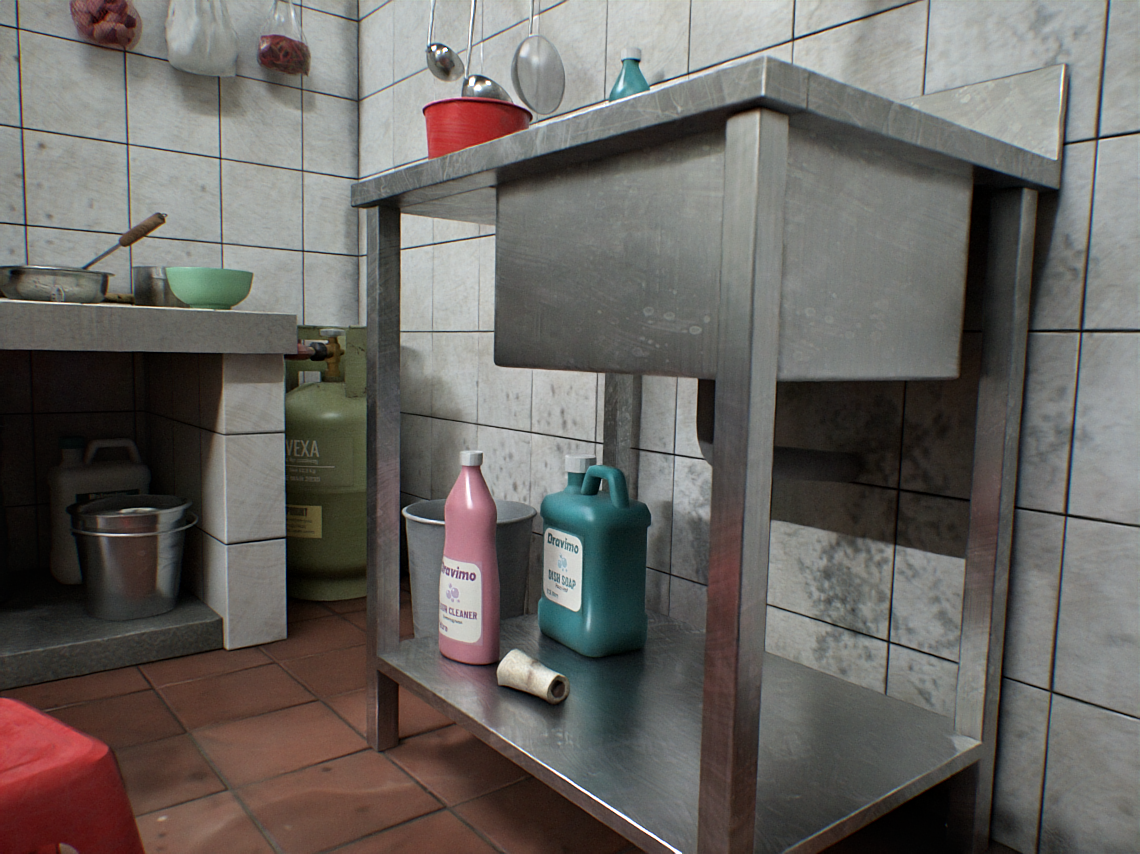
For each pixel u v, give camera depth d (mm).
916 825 1044
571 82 1562
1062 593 943
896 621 1101
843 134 710
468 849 975
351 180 2256
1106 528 906
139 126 1933
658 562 1440
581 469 1254
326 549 1852
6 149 1784
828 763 903
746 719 690
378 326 1140
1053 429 943
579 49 1541
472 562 1147
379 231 1128
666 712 1021
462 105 1070
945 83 1020
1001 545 947
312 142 2182
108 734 1236
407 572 2148
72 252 1875
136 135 1931
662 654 1216
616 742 940
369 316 1156
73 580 1753
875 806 830
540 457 1688
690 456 1376
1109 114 886
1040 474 955
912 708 1051
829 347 748
